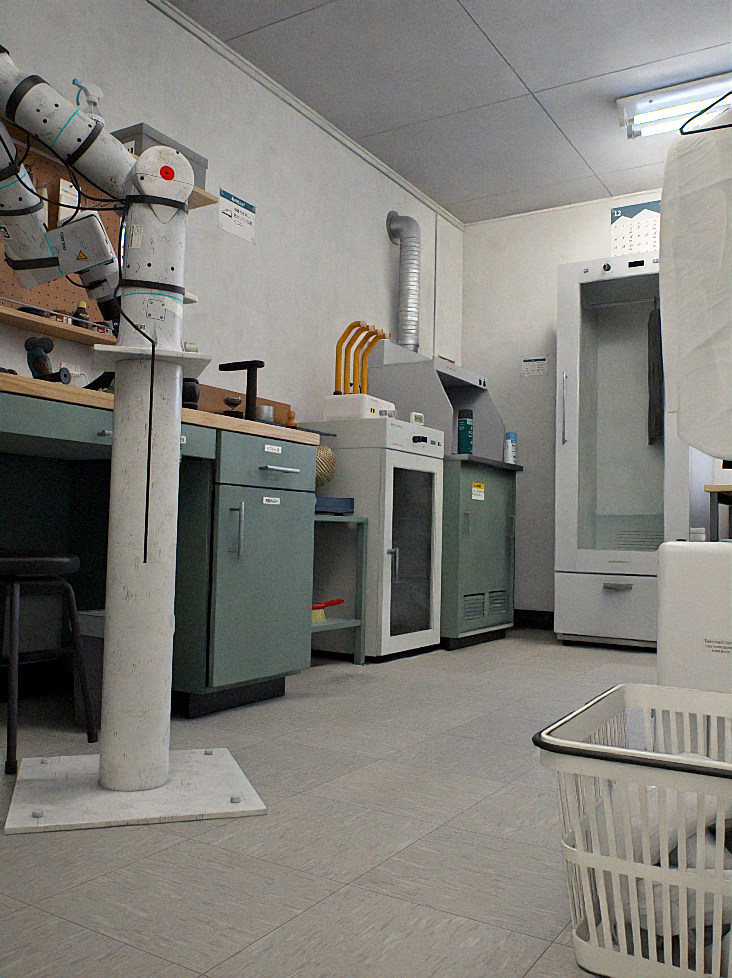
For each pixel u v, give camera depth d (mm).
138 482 1646
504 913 1156
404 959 1024
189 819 1492
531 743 2118
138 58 2909
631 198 4620
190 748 1989
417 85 3554
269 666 2455
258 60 3392
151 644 1640
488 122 3860
